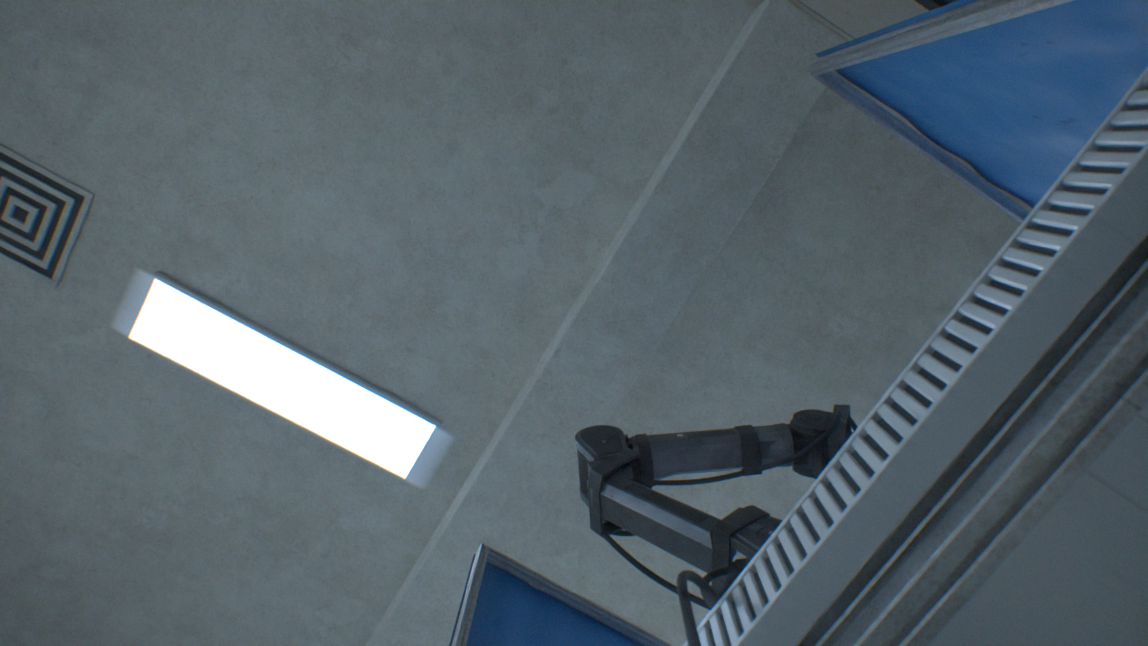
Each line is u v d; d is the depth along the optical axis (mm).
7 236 2400
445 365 2533
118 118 2303
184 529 2704
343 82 2277
